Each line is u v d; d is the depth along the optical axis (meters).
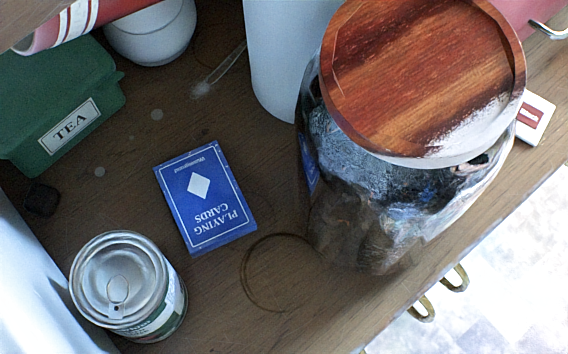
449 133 0.371
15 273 0.412
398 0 0.401
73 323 0.470
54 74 0.590
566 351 1.424
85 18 0.314
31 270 0.469
